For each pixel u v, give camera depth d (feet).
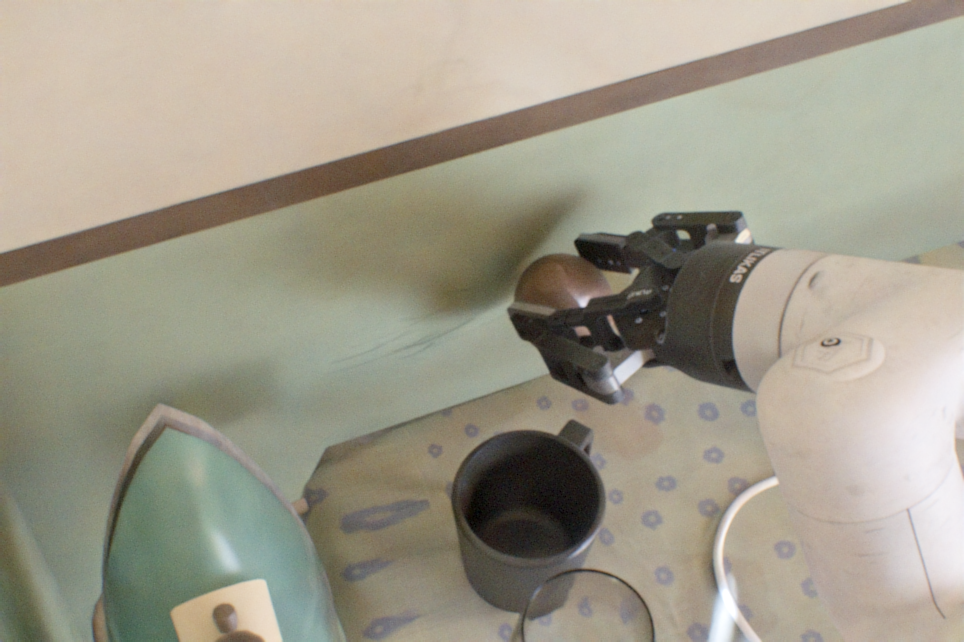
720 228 2.725
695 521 2.930
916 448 1.989
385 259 2.809
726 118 2.853
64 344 2.652
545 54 2.508
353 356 3.041
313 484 2.981
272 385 3.015
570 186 2.842
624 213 2.988
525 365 3.338
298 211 2.596
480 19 2.380
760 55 2.729
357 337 2.989
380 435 3.056
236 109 2.338
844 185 3.223
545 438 2.717
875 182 3.263
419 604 2.820
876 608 2.116
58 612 3.165
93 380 2.772
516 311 2.801
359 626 2.808
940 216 3.505
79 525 3.175
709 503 2.952
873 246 3.501
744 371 2.412
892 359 2.009
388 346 3.060
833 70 2.857
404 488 2.953
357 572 2.857
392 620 2.802
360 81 2.392
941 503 2.046
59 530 3.161
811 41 2.753
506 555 2.583
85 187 2.352
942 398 2.023
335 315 2.897
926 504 2.031
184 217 2.493
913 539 2.046
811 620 2.824
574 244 2.915
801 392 1.993
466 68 2.462
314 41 2.281
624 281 3.203
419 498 2.941
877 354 2.005
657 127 2.793
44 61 2.114
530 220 2.884
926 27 2.858
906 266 2.269
